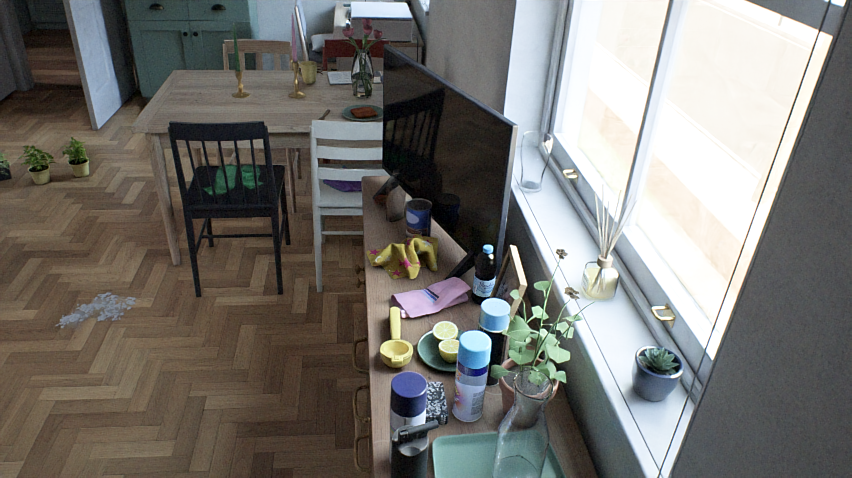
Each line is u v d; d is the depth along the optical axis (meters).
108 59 4.683
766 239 0.741
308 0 5.030
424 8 3.978
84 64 4.288
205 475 2.114
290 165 3.487
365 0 5.040
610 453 1.210
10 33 4.933
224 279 3.060
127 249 3.246
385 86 2.045
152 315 2.809
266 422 2.320
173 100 2.991
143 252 3.229
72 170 3.893
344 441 2.261
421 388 1.118
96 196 3.706
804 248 0.677
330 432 2.293
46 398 2.369
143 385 2.449
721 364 0.837
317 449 2.226
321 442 2.253
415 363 1.464
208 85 3.190
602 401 1.248
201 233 3.033
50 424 2.265
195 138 2.517
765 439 0.746
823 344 0.650
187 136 2.514
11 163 4.032
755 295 0.763
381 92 3.196
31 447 2.176
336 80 3.301
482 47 2.344
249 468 2.146
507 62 1.972
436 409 1.315
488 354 1.240
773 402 0.731
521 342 1.215
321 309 2.895
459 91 1.636
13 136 4.390
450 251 1.874
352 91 3.192
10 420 2.271
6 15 4.863
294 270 3.148
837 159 0.627
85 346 2.620
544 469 1.220
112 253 3.210
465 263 1.737
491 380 1.401
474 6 2.482
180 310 2.847
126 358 2.571
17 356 2.552
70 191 3.746
